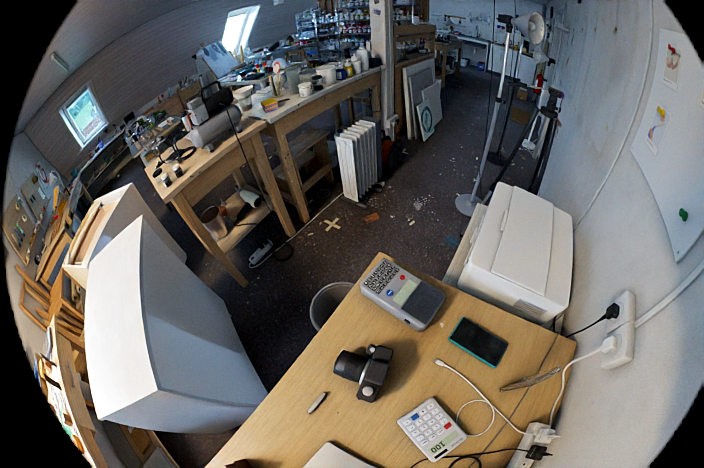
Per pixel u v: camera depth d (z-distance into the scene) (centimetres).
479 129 272.5
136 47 170.7
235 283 148.2
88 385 48.0
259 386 93.1
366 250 163.4
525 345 50.3
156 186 83.0
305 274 152.8
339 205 191.9
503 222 71.7
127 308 42.9
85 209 240.2
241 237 136.5
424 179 208.7
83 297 87.2
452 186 201.8
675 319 12.0
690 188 12.8
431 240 166.2
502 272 60.2
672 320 12.9
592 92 81.3
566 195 109.8
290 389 47.3
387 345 54.9
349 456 35.2
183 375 45.2
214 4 240.1
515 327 54.1
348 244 167.1
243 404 65.7
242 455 32.9
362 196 197.4
